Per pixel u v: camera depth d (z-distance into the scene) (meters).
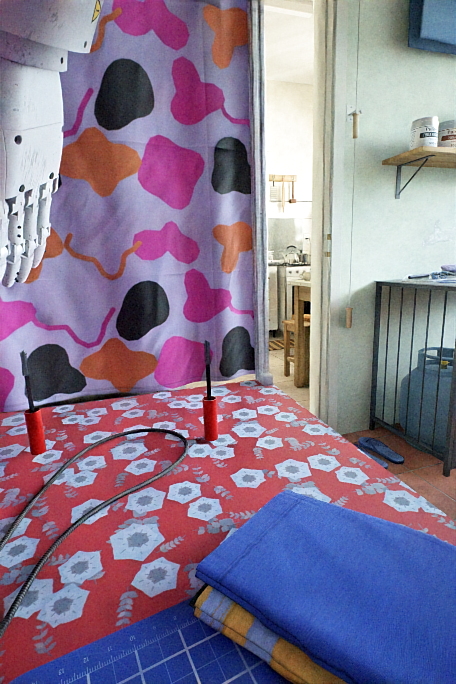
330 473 0.374
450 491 1.482
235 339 0.669
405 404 1.807
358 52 1.567
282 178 4.518
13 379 0.559
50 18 0.202
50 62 0.227
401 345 1.993
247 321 0.678
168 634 0.217
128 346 0.608
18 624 0.229
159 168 0.573
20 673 0.201
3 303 0.539
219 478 0.373
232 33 0.573
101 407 0.567
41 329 0.573
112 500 0.339
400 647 0.184
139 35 0.531
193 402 0.573
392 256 1.867
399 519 0.306
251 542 0.257
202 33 0.552
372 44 1.623
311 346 1.980
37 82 0.237
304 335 2.684
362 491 0.344
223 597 0.224
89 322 0.595
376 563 0.237
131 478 0.378
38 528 0.311
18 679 0.196
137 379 0.619
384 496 0.336
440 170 1.858
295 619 0.199
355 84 1.634
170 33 0.547
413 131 1.590
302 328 2.626
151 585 0.253
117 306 0.594
